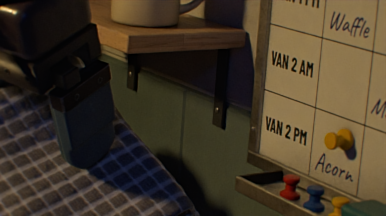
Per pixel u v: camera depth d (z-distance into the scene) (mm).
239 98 1144
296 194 996
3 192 593
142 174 615
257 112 1085
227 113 1165
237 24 1136
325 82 995
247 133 1135
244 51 1129
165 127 1281
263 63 1071
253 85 1088
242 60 1133
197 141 1222
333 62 983
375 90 937
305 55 1018
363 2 941
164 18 1091
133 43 1040
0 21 552
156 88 1292
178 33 1070
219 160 1186
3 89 636
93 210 593
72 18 568
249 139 1101
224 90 1158
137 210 595
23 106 634
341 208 909
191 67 1221
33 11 544
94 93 587
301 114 1030
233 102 1158
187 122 1243
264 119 1083
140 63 1322
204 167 1214
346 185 981
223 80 1156
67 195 597
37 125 631
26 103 634
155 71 1297
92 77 580
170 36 1063
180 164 1262
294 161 1046
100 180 609
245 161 1143
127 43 1037
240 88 1141
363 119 953
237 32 1111
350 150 972
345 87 971
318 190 962
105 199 600
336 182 993
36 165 612
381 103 931
